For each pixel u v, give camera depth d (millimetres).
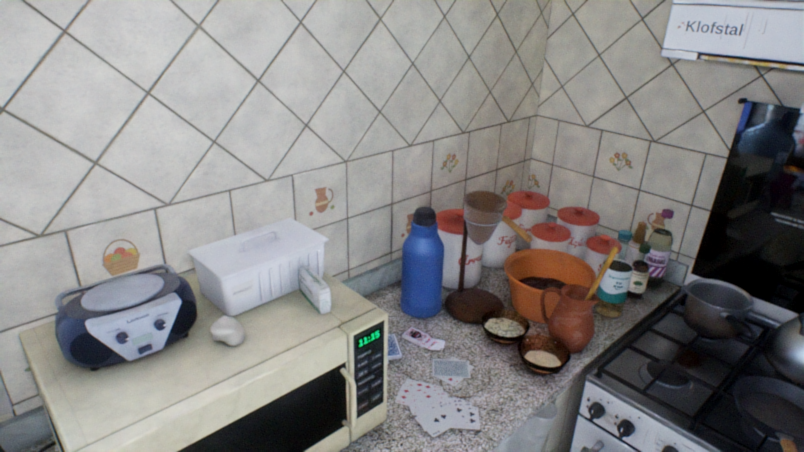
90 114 949
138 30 957
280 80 1179
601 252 1621
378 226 1545
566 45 1753
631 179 1714
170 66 1015
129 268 1089
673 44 1091
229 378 837
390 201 1544
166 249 1130
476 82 1628
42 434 1061
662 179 1640
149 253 1107
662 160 1624
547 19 1765
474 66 1600
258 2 1088
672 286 1668
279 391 876
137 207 1059
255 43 1113
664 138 1602
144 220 1078
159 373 838
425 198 1645
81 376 827
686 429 1139
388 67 1375
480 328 1444
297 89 1216
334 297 1047
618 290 1462
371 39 1309
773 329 1438
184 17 1002
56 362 855
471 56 1574
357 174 1424
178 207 1117
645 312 1533
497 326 1389
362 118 1372
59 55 890
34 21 852
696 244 1617
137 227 1073
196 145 1099
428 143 1572
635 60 1603
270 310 1001
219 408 803
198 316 978
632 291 1582
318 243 1055
